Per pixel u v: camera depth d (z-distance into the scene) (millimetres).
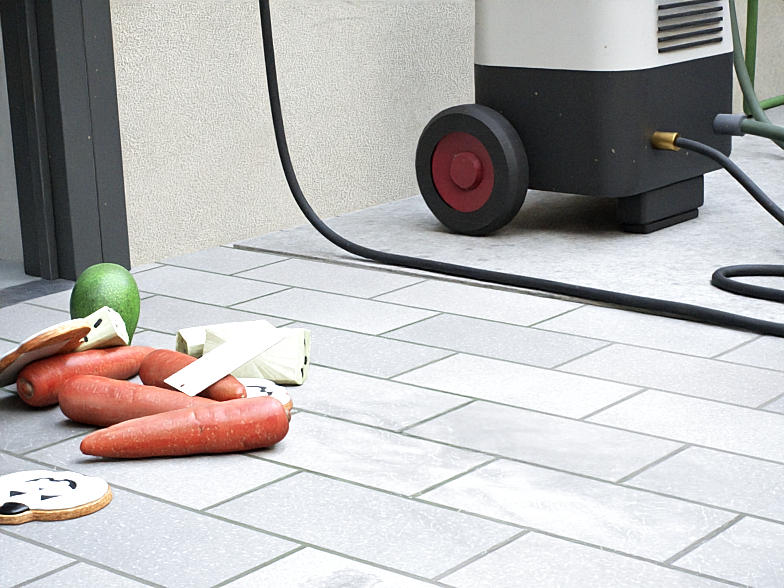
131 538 1103
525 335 1553
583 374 1425
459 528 1097
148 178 1900
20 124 1831
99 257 1845
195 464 1240
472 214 1960
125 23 1844
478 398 1371
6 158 1928
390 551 1064
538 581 1010
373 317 1640
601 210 2097
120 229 1862
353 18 2126
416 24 2221
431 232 2006
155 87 1890
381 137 2197
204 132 1956
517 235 1970
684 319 1587
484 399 1367
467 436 1278
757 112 2443
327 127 2116
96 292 1482
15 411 1385
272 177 2052
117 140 1842
